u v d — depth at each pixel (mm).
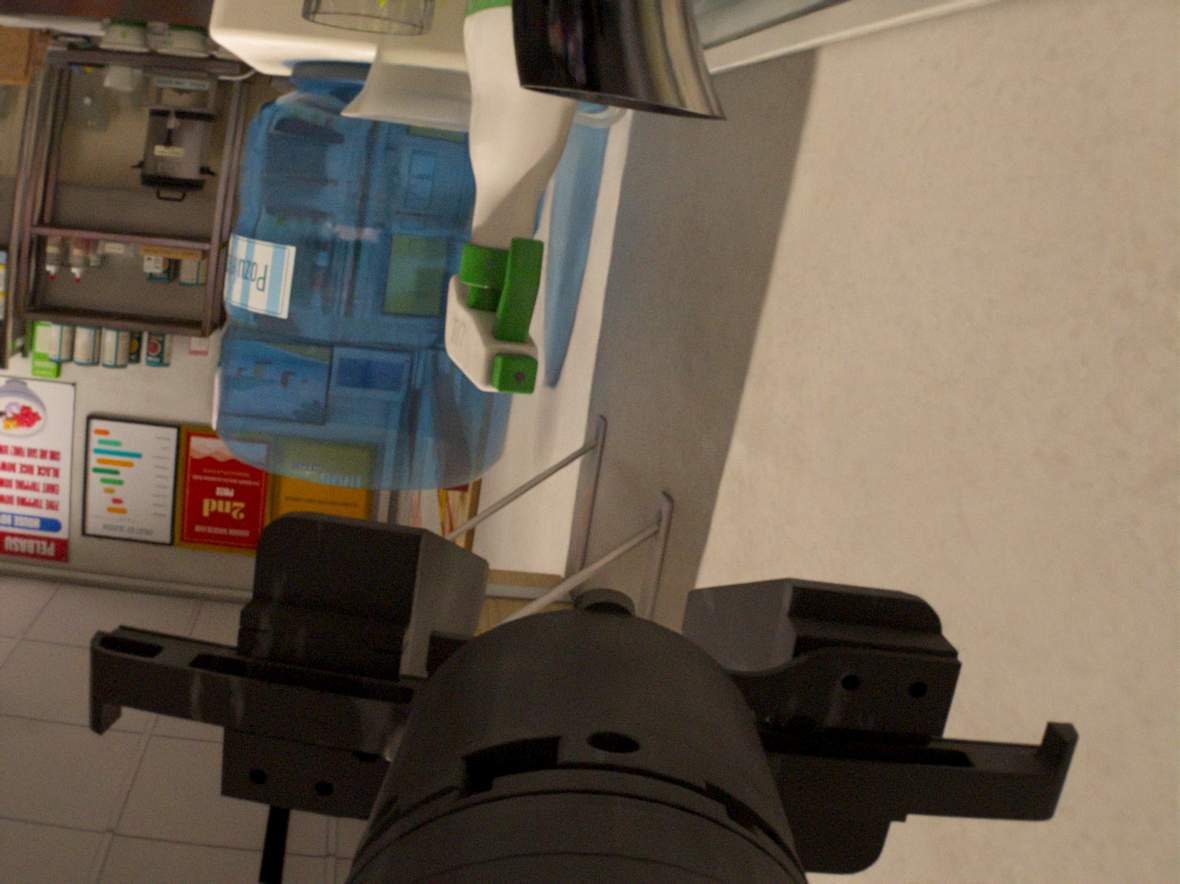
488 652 168
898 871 317
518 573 882
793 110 495
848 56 436
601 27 381
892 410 368
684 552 582
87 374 4413
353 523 202
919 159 366
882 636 198
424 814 118
